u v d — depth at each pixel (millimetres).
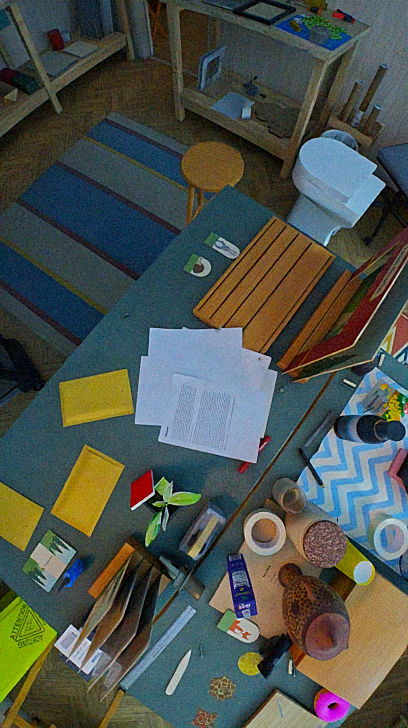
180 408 685
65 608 597
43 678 1180
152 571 579
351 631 521
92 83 1942
